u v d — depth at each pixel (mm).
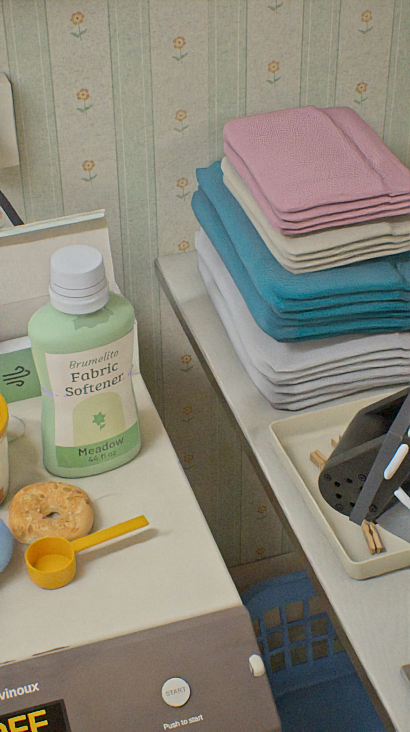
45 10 1613
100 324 1307
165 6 1658
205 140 1796
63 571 1287
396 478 1107
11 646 1245
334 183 1545
